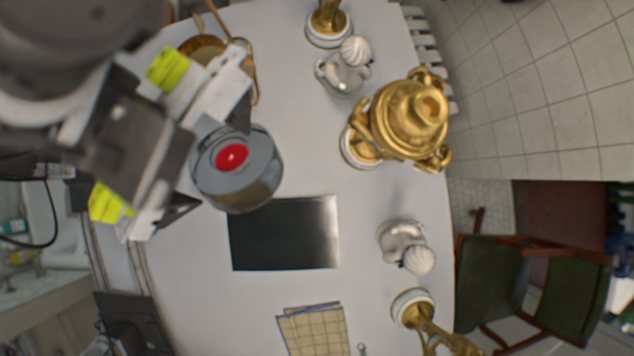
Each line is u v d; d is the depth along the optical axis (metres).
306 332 0.426
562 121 0.333
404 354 0.431
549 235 1.204
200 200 0.240
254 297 0.437
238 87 0.172
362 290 0.438
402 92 0.207
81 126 0.091
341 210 0.444
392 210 0.444
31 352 0.377
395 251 0.333
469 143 0.711
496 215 1.212
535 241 0.765
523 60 0.399
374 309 0.436
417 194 0.445
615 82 0.189
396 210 0.444
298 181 0.446
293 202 0.424
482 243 0.778
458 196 1.218
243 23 0.458
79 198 0.408
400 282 0.438
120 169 0.081
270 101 0.451
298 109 0.451
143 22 0.058
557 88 0.326
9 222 0.642
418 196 0.444
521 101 0.444
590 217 1.205
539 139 0.411
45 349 0.446
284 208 0.423
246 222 0.422
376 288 0.438
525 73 0.406
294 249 0.418
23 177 0.183
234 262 0.416
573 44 0.253
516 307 0.758
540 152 0.414
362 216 0.443
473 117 0.658
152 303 0.400
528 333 0.767
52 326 0.537
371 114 0.222
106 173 0.074
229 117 0.186
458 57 0.647
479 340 0.912
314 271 0.439
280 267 0.415
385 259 0.347
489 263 0.751
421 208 0.444
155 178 0.084
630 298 1.154
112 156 0.074
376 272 0.439
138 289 0.407
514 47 0.412
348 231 0.442
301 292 0.438
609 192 1.206
